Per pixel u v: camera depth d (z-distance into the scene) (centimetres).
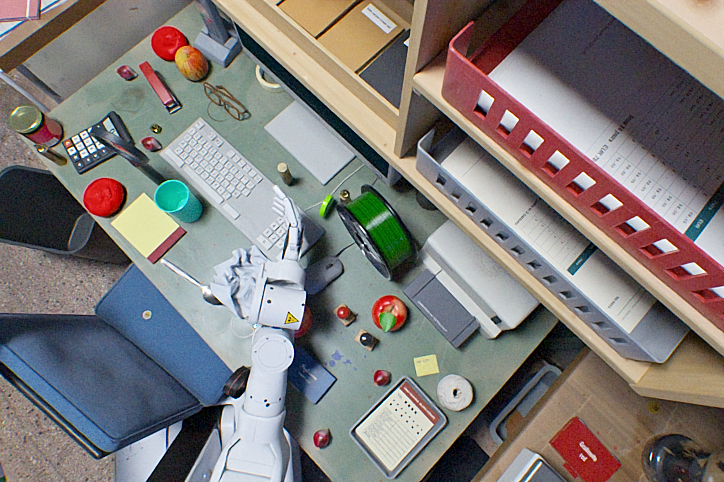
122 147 84.7
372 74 57.6
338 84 58.7
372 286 102.9
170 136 111.0
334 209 107.1
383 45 58.6
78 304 174.3
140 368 115.2
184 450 115.5
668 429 83.2
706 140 36.9
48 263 177.9
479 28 40.3
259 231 104.0
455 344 94.0
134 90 113.8
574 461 80.2
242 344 99.4
